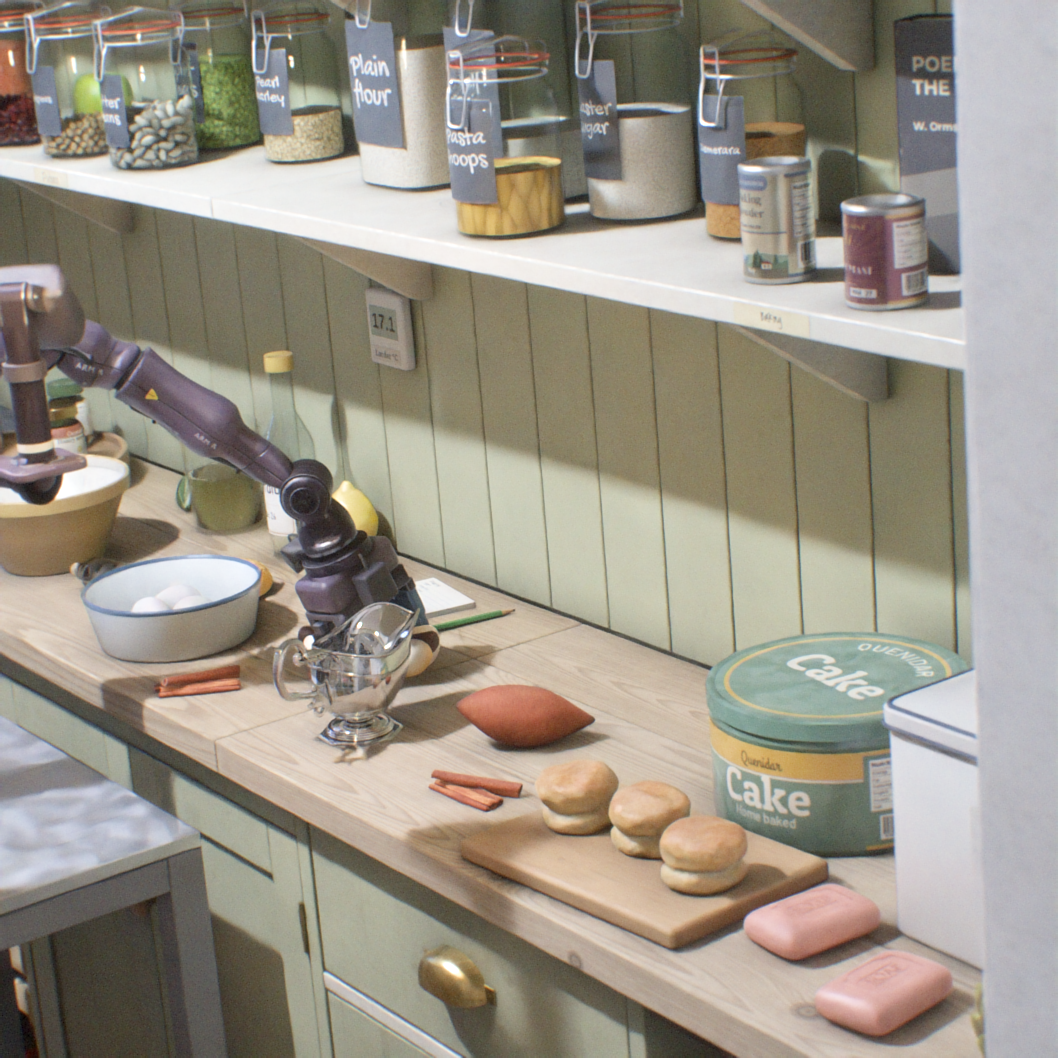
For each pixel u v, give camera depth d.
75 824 2.504
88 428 3.405
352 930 2.373
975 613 1.343
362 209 2.486
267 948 2.545
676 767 2.309
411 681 2.575
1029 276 1.247
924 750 1.885
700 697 2.468
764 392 2.372
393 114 2.531
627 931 2.004
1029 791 1.332
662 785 2.105
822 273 2.036
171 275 3.284
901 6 2.113
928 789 1.891
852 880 2.058
